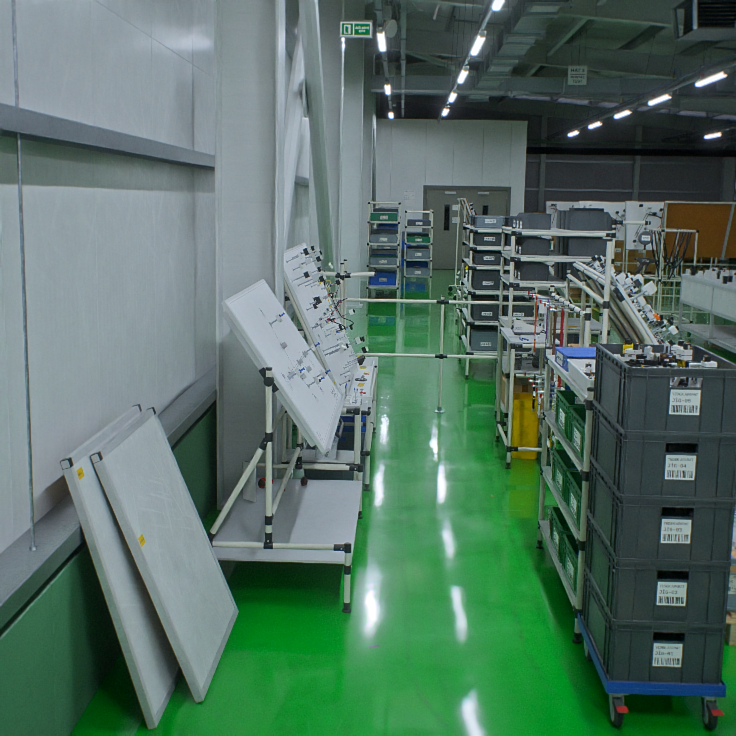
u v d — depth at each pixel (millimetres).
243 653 4229
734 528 4500
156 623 3901
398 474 7043
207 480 6057
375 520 6020
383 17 12802
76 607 3603
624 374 3554
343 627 4504
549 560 5397
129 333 4687
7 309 3221
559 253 8497
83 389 4020
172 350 5587
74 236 3865
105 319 4299
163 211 5300
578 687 3984
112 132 3771
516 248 8416
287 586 4970
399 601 4808
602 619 3846
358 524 5940
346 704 3817
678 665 3656
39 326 3511
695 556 3590
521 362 8486
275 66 5884
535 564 5334
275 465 6019
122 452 3924
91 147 4031
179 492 4426
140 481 4002
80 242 3939
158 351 5261
